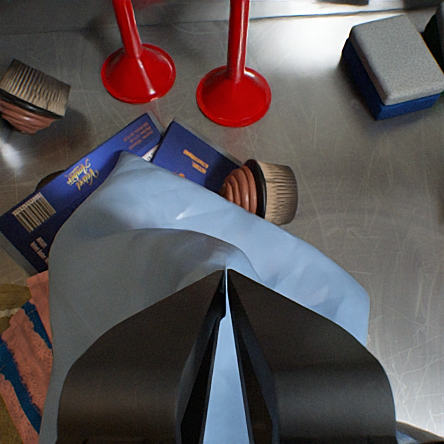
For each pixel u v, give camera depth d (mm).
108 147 346
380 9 501
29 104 379
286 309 100
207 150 394
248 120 437
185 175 379
